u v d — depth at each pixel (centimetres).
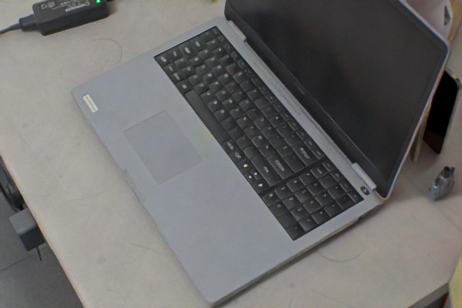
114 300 97.5
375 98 95.3
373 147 99.3
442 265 96.9
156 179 105.0
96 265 100.3
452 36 116.1
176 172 105.4
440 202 101.9
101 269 100.0
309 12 100.9
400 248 98.6
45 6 122.7
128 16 124.4
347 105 101.0
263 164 105.1
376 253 98.5
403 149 94.0
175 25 122.6
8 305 196.7
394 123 93.8
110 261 100.5
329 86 103.0
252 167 105.0
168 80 114.4
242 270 96.7
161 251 100.8
